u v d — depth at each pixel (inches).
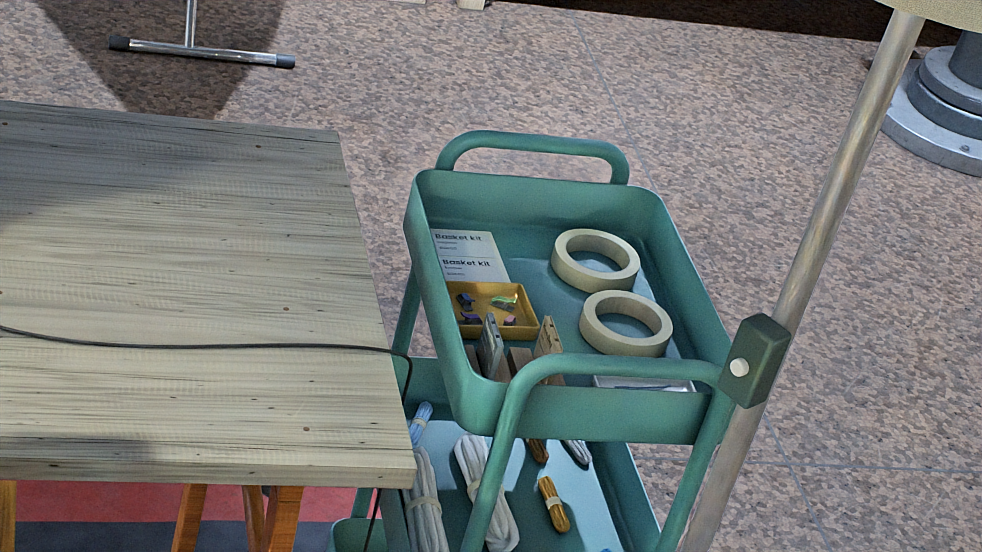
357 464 65.15
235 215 76.63
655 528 82.34
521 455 88.62
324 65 150.05
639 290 82.65
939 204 154.00
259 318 71.04
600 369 69.14
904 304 139.27
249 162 80.35
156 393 65.93
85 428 63.55
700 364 70.38
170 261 72.85
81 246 72.34
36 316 68.07
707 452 73.05
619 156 83.80
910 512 117.96
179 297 71.00
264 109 141.91
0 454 61.57
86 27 146.14
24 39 142.33
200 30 150.12
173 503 103.16
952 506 119.52
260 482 64.53
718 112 159.16
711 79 164.28
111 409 64.67
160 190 76.91
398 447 66.45
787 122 160.50
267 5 156.57
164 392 66.07
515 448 88.96
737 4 179.39
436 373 89.45
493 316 72.77
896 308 138.52
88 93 137.88
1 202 73.61
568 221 85.24
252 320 70.83
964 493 120.99
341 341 70.99
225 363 68.24
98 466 62.55
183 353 68.18
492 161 143.27
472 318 76.81
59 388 64.99
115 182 76.65
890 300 139.30
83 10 148.33
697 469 73.60
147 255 72.84
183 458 63.37
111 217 74.46
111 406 64.80
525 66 158.18
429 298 76.66
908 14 47.75
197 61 145.74
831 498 117.27
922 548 115.18
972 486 121.84
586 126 151.61
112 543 99.56
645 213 85.36
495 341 71.49
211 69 145.20
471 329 76.03
